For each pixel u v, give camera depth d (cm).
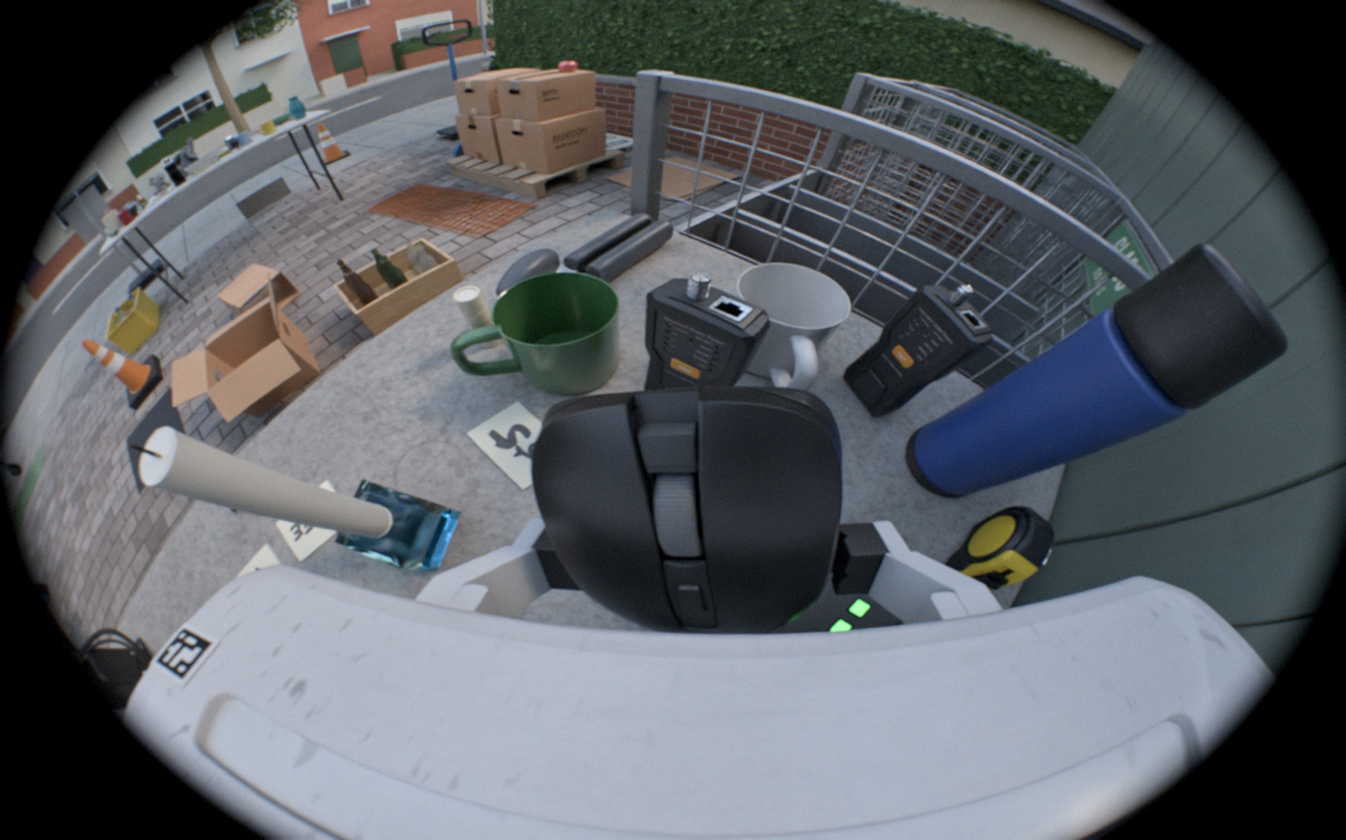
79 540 53.3
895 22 80.5
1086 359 13.8
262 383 89.2
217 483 8.0
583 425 6.7
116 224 58.3
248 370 86.3
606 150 181.7
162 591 15.9
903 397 26.9
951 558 25.2
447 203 165.2
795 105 22.5
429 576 22.3
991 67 80.2
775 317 33.9
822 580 7.3
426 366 29.9
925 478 27.4
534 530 9.7
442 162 194.0
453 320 32.4
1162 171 28.3
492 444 27.0
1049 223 19.5
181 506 81.5
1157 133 27.8
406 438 26.8
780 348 27.2
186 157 73.7
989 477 22.5
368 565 22.0
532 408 28.9
